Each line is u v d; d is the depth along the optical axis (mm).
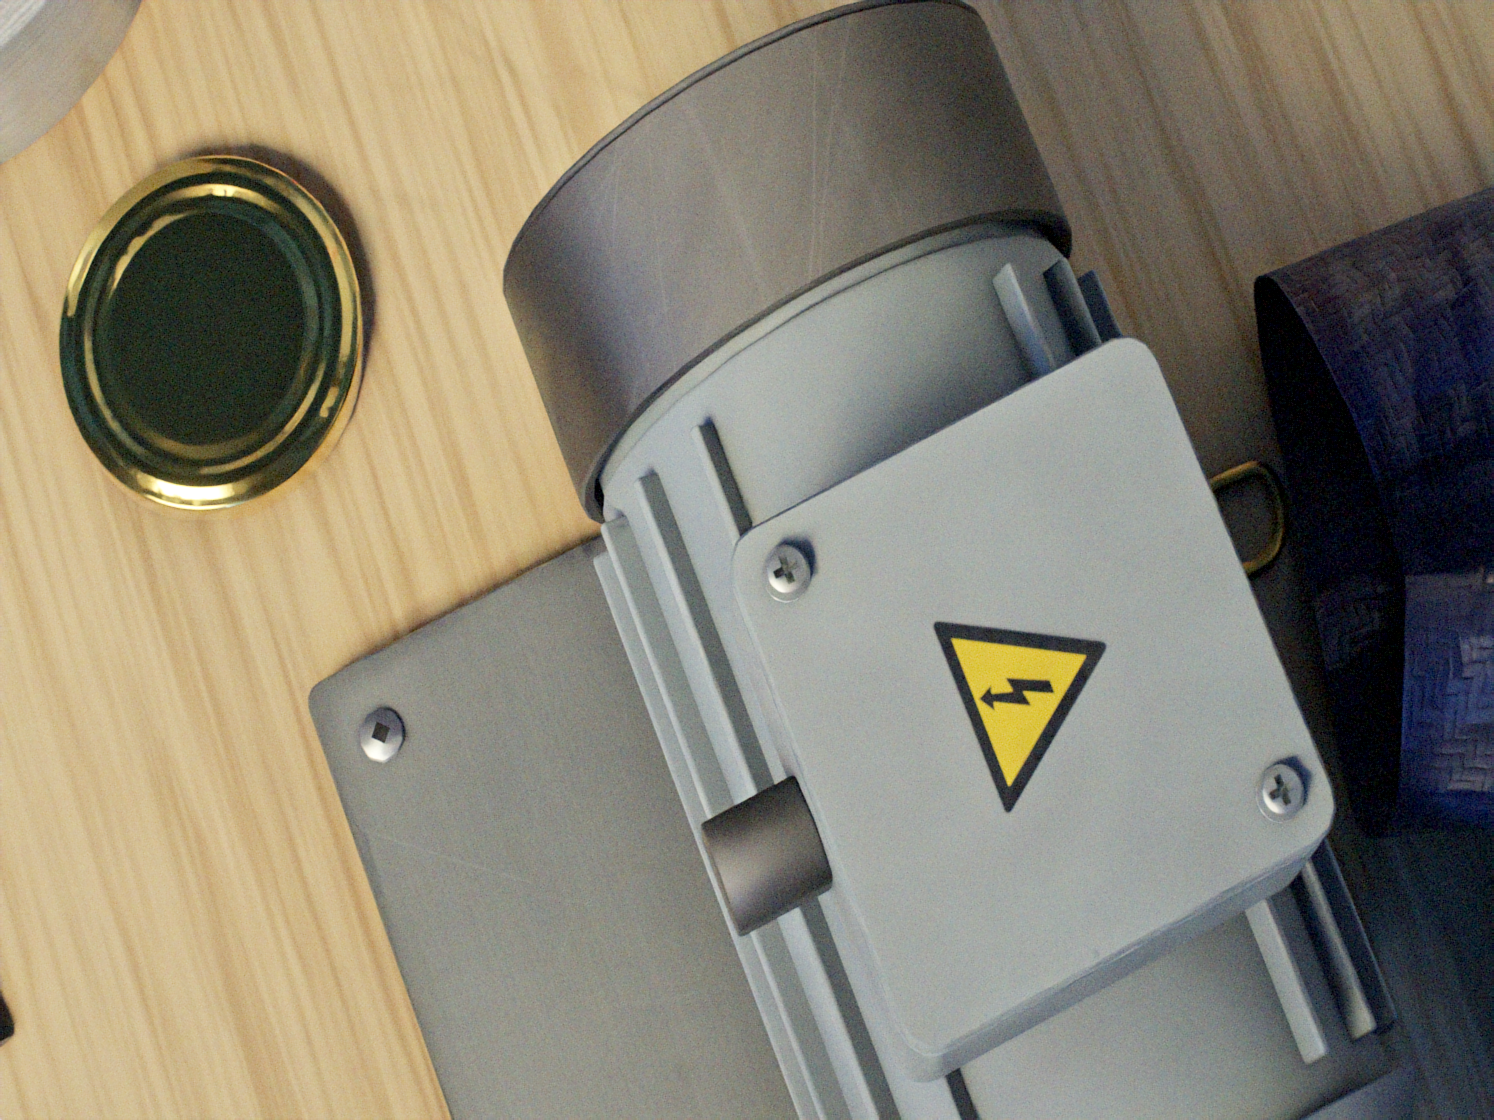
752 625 533
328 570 705
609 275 602
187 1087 681
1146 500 536
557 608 690
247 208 713
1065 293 608
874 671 531
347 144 726
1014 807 526
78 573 706
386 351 716
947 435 539
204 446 700
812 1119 606
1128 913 521
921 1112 573
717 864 539
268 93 729
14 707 699
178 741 697
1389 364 671
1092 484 537
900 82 601
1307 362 709
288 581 705
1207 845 524
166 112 729
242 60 731
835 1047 590
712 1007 671
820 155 592
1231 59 728
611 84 728
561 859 678
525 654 688
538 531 706
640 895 677
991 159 607
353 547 706
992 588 533
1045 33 730
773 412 588
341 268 709
